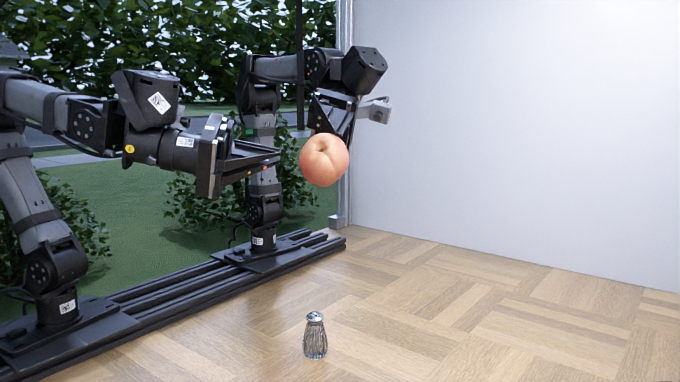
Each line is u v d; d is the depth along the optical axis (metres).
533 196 1.167
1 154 0.730
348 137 0.807
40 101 0.674
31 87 0.685
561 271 1.140
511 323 0.885
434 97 1.287
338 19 1.392
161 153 0.627
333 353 0.783
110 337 0.789
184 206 4.246
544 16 1.085
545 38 1.091
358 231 1.461
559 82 1.088
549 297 0.996
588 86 1.053
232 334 0.844
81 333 0.775
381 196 1.451
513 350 0.793
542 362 0.758
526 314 0.920
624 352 0.787
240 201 4.403
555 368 0.742
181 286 0.976
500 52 1.159
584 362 0.758
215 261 1.119
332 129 0.711
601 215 1.080
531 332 0.852
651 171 1.006
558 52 1.079
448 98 1.263
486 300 0.982
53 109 0.664
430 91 1.292
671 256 1.009
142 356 0.774
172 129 0.642
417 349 0.795
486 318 0.904
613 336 0.838
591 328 0.866
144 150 0.627
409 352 0.786
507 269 1.152
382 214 1.460
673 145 0.975
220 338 0.830
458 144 1.267
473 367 0.744
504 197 1.213
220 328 0.865
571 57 1.064
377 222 1.477
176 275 1.034
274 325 0.876
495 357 0.772
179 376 0.720
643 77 0.987
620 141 1.032
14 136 0.757
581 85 1.061
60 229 0.762
